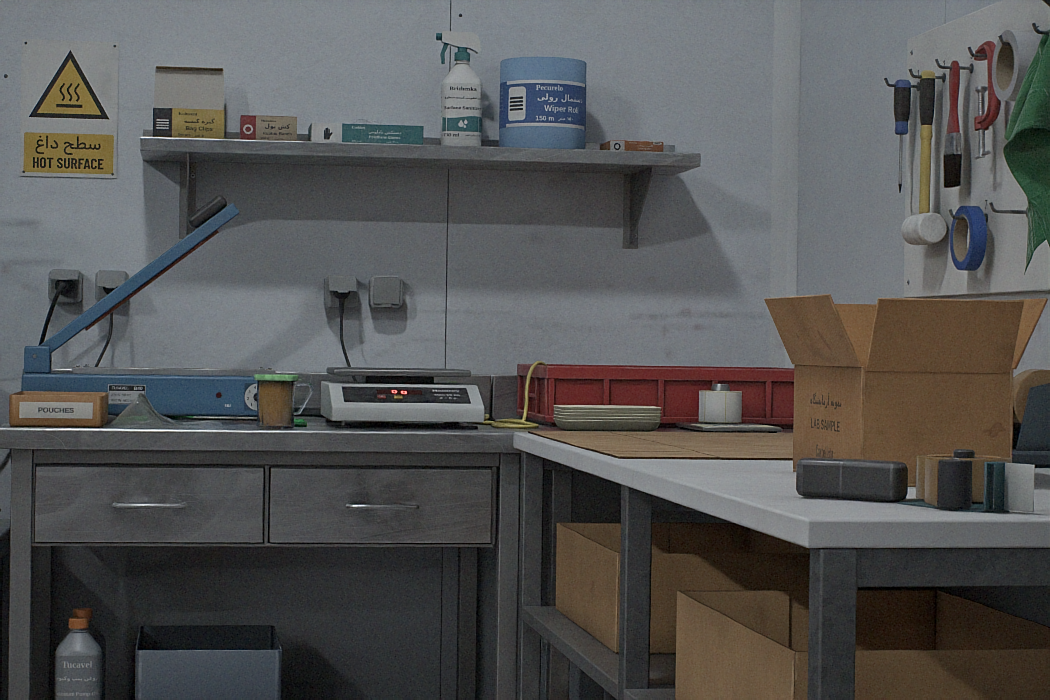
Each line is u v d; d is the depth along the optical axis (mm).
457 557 4815
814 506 2320
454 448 4095
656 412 4222
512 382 4799
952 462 2276
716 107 4900
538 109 4601
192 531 4049
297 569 4760
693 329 4895
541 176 4839
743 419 4455
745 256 4913
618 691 3147
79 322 4330
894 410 2664
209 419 4470
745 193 4912
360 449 4067
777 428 4203
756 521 2341
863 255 4400
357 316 4777
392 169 4787
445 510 4123
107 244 4691
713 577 3475
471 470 4131
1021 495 2256
